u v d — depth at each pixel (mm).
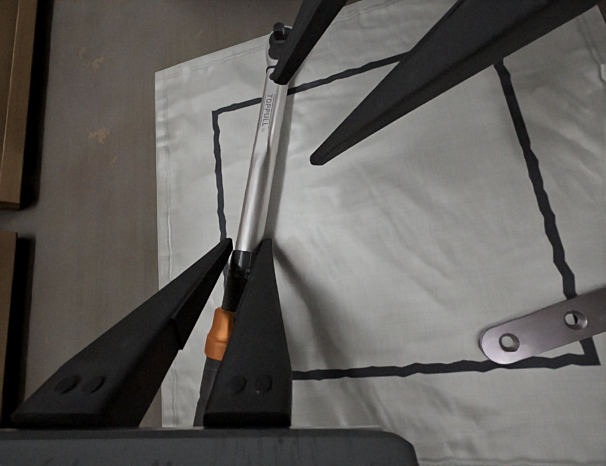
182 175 184
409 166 147
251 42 188
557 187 128
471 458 119
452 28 70
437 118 148
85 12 242
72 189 209
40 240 209
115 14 231
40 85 240
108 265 189
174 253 176
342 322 142
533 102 137
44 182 219
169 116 196
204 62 196
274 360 65
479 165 138
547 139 133
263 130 153
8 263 193
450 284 133
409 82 81
